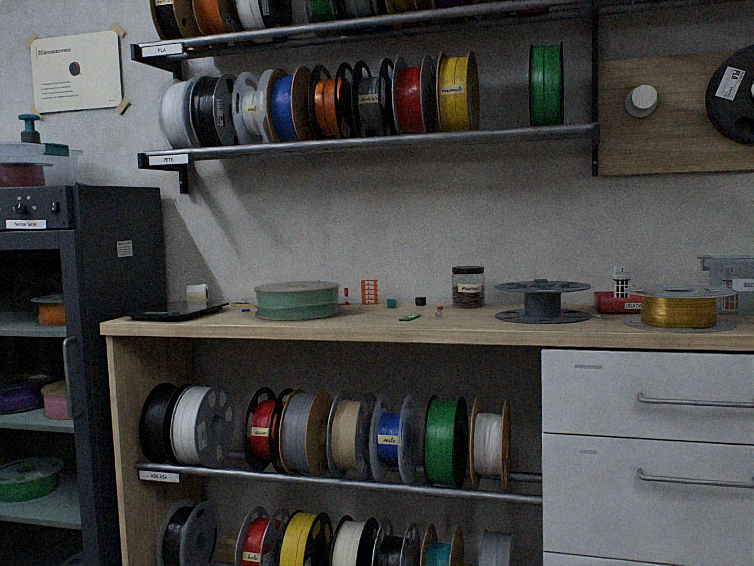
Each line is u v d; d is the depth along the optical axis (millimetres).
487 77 1695
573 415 1332
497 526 1806
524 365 1743
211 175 1936
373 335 1431
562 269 1692
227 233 1941
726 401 1221
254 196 1905
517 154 1694
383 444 1540
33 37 2046
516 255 1720
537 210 1694
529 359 1737
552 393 1339
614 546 1335
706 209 1587
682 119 1563
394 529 1889
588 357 1313
